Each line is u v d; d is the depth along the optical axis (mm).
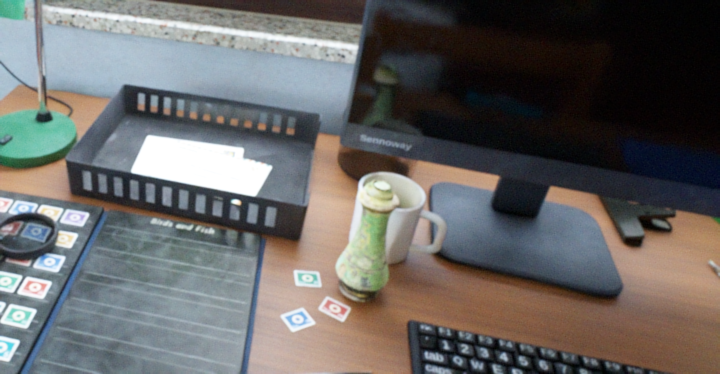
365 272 703
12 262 764
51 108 1134
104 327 680
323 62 1065
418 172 970
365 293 726
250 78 1121
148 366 637
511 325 705
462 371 630
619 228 845
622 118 710
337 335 690
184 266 764
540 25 694
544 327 703
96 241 802
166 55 1150
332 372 647
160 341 665
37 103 1150
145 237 810
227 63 1120
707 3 630
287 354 666
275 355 665
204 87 1158
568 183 768
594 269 769
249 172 950
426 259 798
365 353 669
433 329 676
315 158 1001
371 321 708
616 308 730
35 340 662
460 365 635
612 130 719
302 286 754
